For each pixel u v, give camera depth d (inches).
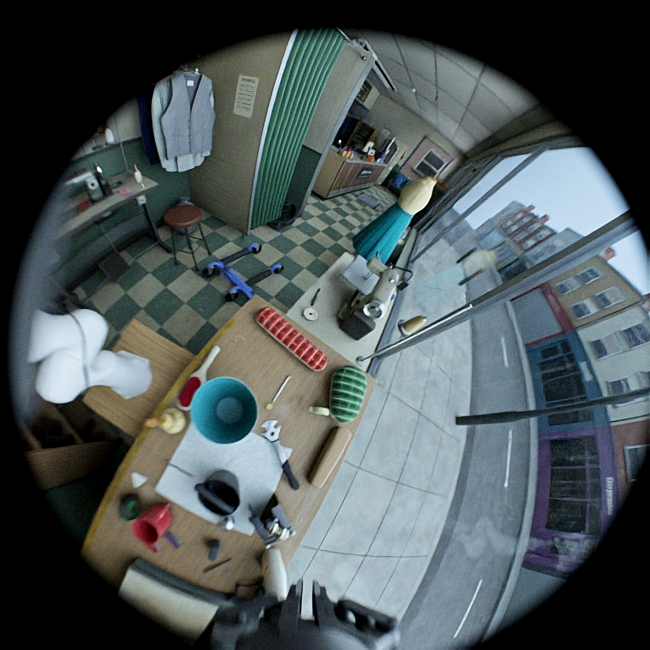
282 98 22.29
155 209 43.09
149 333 21.48
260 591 10.43
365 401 28.72
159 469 13.33
